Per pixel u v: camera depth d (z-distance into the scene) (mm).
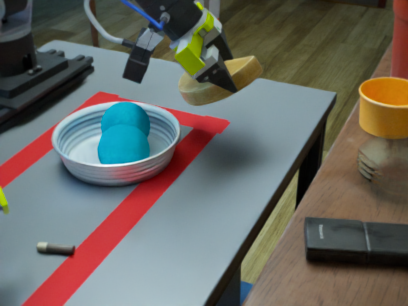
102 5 3669
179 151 868
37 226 724
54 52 1111
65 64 1023
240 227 722
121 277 650
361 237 572
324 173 698
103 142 776
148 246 693
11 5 912
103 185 788
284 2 3708
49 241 701
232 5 3663
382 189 671
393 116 744
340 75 2805
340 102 2573
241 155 858
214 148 875
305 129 921
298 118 950
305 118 950
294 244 593
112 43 3148
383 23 3390
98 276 652
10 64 955
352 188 673
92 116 891
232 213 745
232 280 1142
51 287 638
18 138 900
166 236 708
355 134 774
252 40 3178
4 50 940
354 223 590
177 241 700
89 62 1079
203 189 788
